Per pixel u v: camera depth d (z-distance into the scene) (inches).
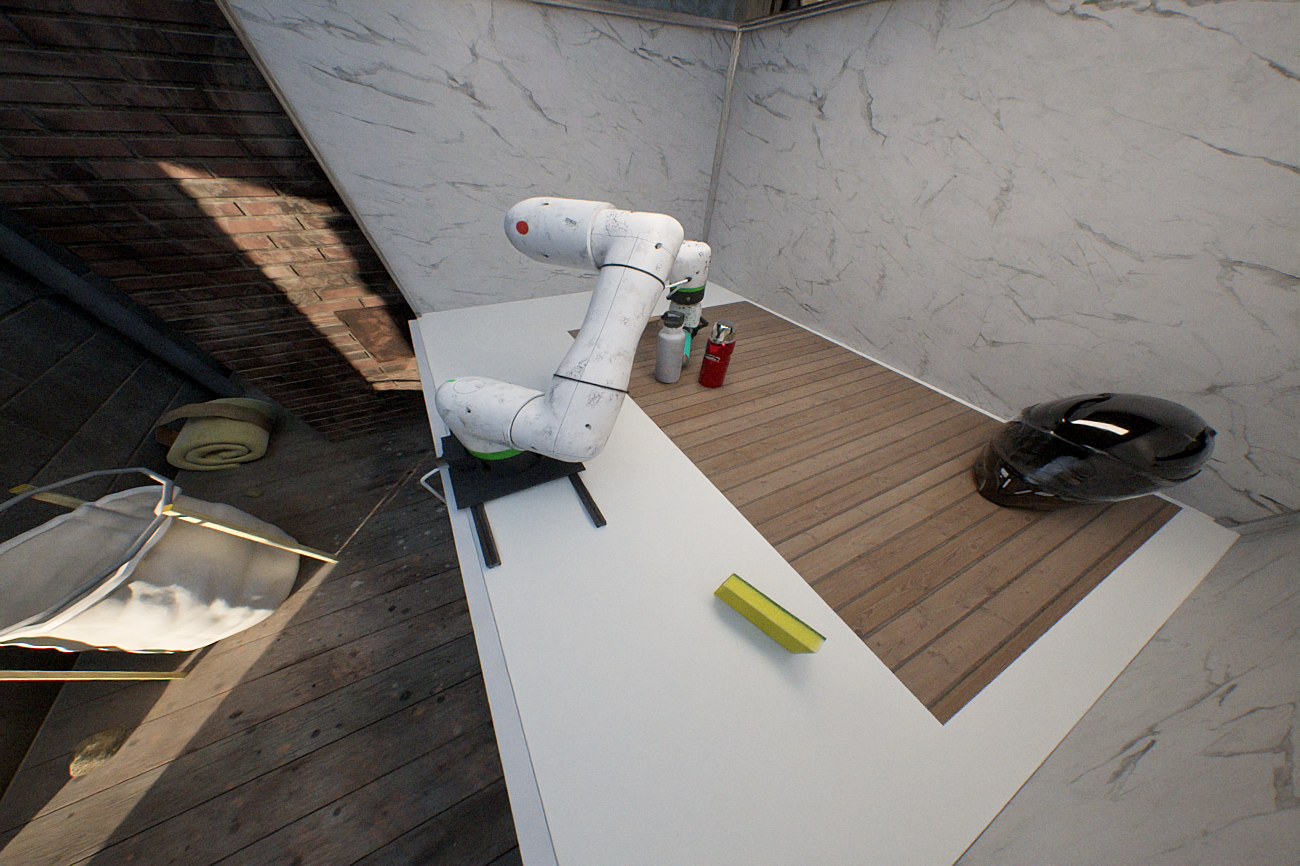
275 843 31.43
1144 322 26.54
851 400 38.66
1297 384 22.49
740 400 38.13
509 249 51.53
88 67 30.08
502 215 47.77
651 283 20.40
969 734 17.21
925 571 23.60
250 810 32.90
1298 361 22.14
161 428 60.30
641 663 19.15
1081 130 25.30
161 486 39.44
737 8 44.58
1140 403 23.17
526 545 24.36
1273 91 19.49
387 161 39.03
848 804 15.31
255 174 38.64
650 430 34.00
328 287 49.73
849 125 37.37
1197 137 21.84
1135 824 12.25
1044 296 30.45
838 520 26.55
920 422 35.97
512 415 20.97
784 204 47.75
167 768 34.86
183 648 39.76
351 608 46.72
